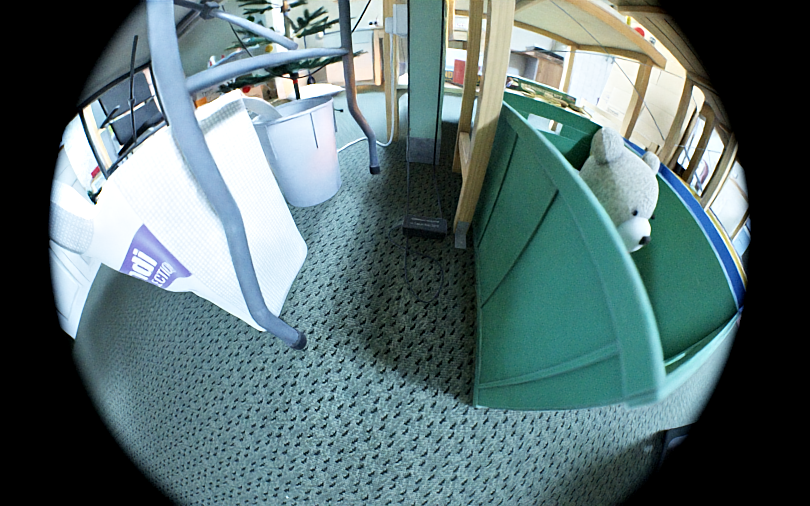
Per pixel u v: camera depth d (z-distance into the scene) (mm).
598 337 73
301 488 125
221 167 185
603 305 76
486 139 286
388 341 302
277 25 1376
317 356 281
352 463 169
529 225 193
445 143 785
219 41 1422
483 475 145
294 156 404
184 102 79
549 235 152
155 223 110
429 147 619
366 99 1435
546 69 1523
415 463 171
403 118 1022
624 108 581
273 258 293
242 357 261
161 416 114
